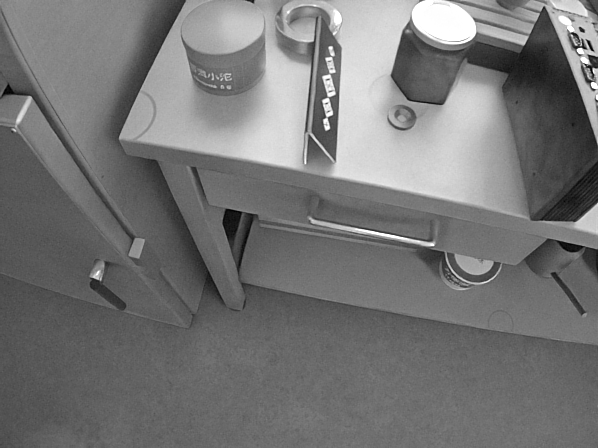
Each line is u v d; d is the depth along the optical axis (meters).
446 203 0.478
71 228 0.577
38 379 1.127
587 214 0.472
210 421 1.117
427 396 1.156
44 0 0.326
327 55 0.491
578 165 0.371
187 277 0.974
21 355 1.149
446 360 1.192
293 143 0.492
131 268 0.685
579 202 0.422
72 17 0.379
